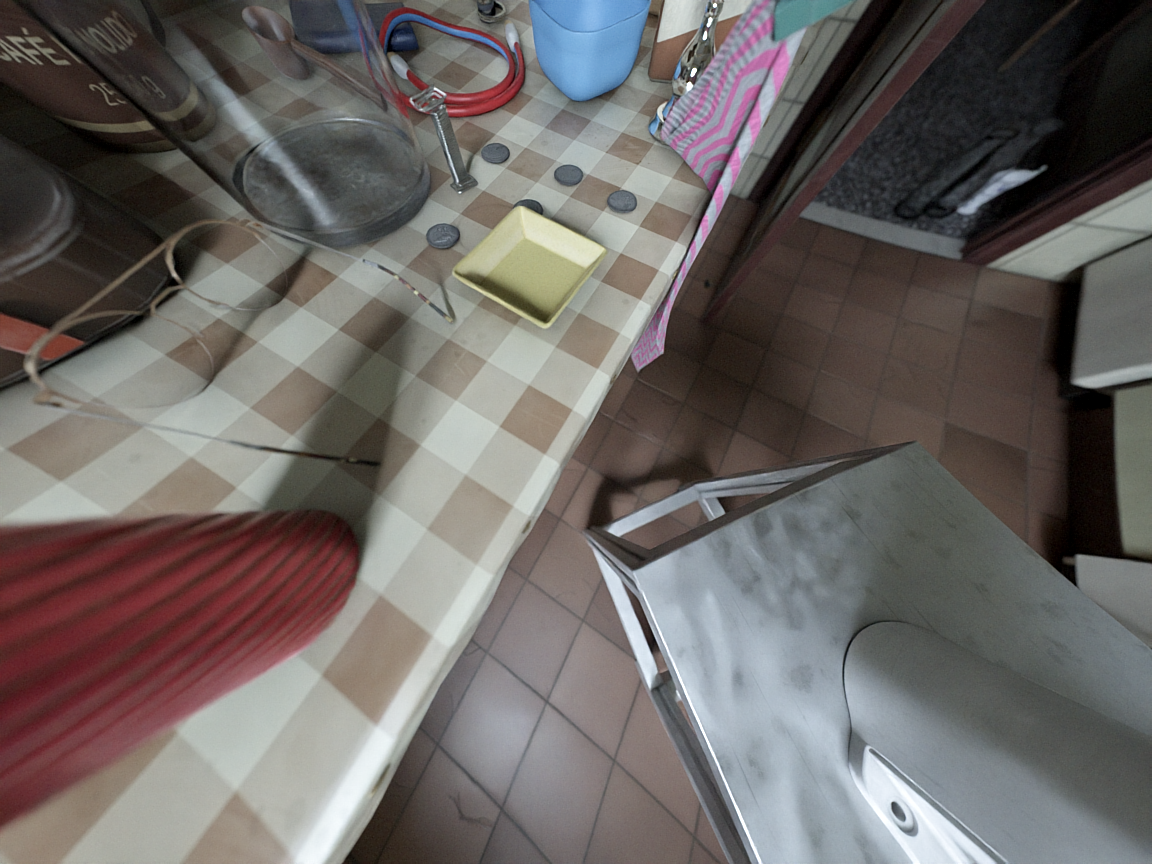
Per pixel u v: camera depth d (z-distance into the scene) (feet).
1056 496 2.989
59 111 0.751
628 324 0.659
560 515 2.845
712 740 0.803
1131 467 2.691
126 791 0.402
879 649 0.840
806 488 1.040
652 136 0.897
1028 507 2.950
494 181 0.825
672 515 2.857
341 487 0.523
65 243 0.551
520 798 2.181
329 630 0.449
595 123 0.922
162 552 0.279
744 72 0.551
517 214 0.698
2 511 0.512
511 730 2.295
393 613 0.456
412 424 0.566
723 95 0.571
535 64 1.027
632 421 3.207
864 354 3.536
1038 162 4.608
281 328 0.641
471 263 0.646
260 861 0.379
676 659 0.858
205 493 0.519
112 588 0.246
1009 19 5.817
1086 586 2.517
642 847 2.121
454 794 2.188
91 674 0.235
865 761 0.779
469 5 1.139
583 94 0.907
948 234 4.201
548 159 0.861
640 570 0.937
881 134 4.970
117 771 0.408
